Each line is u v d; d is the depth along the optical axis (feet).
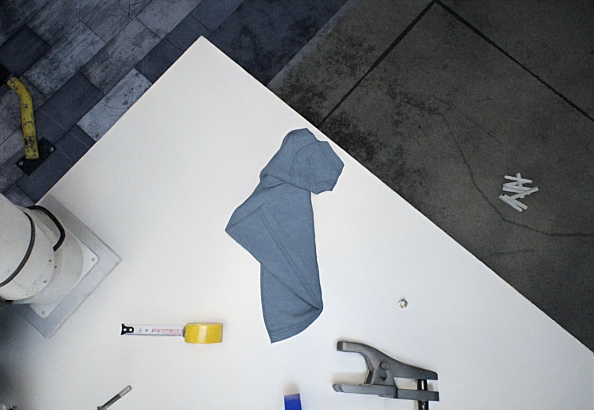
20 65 5.513
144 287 2.479
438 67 5.554
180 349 2.423
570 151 5.376
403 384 2.401
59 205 2.508
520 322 2.462
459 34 5.634
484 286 2.495
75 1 5.672
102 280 2.462
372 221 2.554
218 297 2.473
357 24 5.647
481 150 5.370
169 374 2.400
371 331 2.448
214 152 2.619
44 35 5.586
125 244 2.520
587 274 5.120
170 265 2.502
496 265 5.130
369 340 2.439
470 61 5.571
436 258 2.520
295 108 5.444
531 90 5.510
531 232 5.200
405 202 2.575
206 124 2.648
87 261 2.438
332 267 2.507
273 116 2.660
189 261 2.506
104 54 5.548
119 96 5.453
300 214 2.504
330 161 2.606
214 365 2.410
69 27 5.608
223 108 2.667
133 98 5.450
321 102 5.460
